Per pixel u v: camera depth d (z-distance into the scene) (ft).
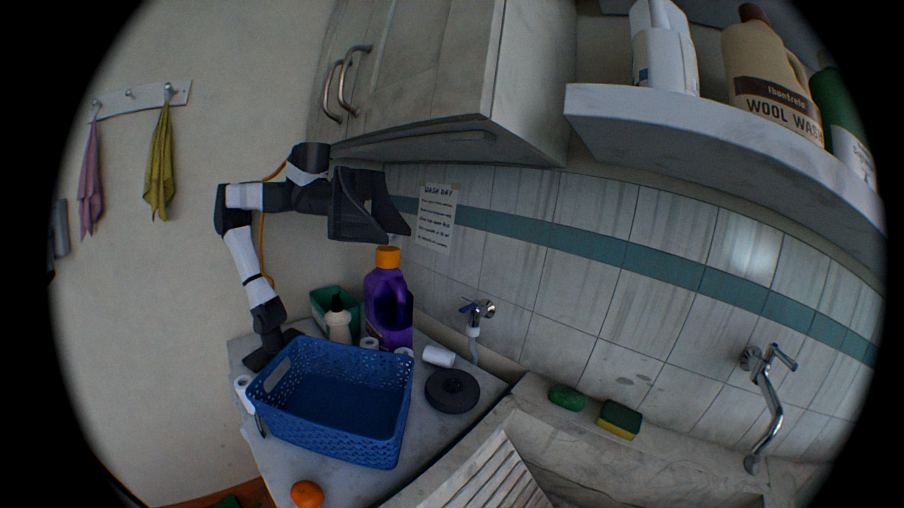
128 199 0.585
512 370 1.992
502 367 2.055
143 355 0.791
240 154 1.395
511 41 0.664
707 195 0.934
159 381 0.917
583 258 1.475
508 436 1.547
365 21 0.999
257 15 0.850
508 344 1.949
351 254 2.667
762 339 0.730
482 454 1.224
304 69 1.517
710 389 0.970
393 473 0.982
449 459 1.052
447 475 0.954
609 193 1.300
